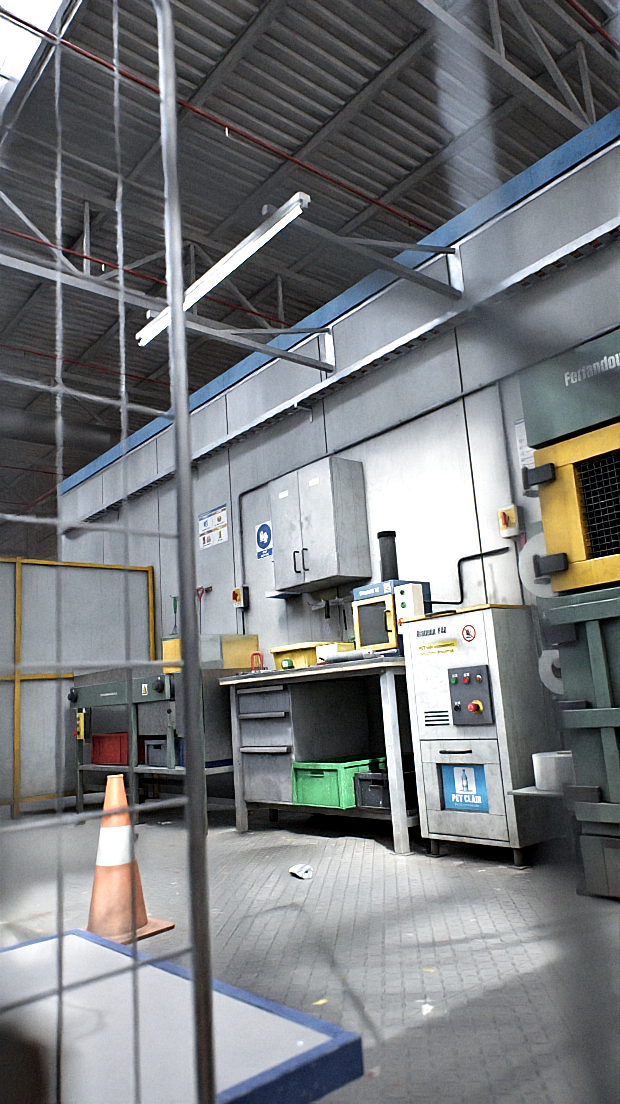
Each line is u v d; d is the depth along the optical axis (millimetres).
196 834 828
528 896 2583
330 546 4538
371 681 4471
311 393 5043
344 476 4665
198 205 80
